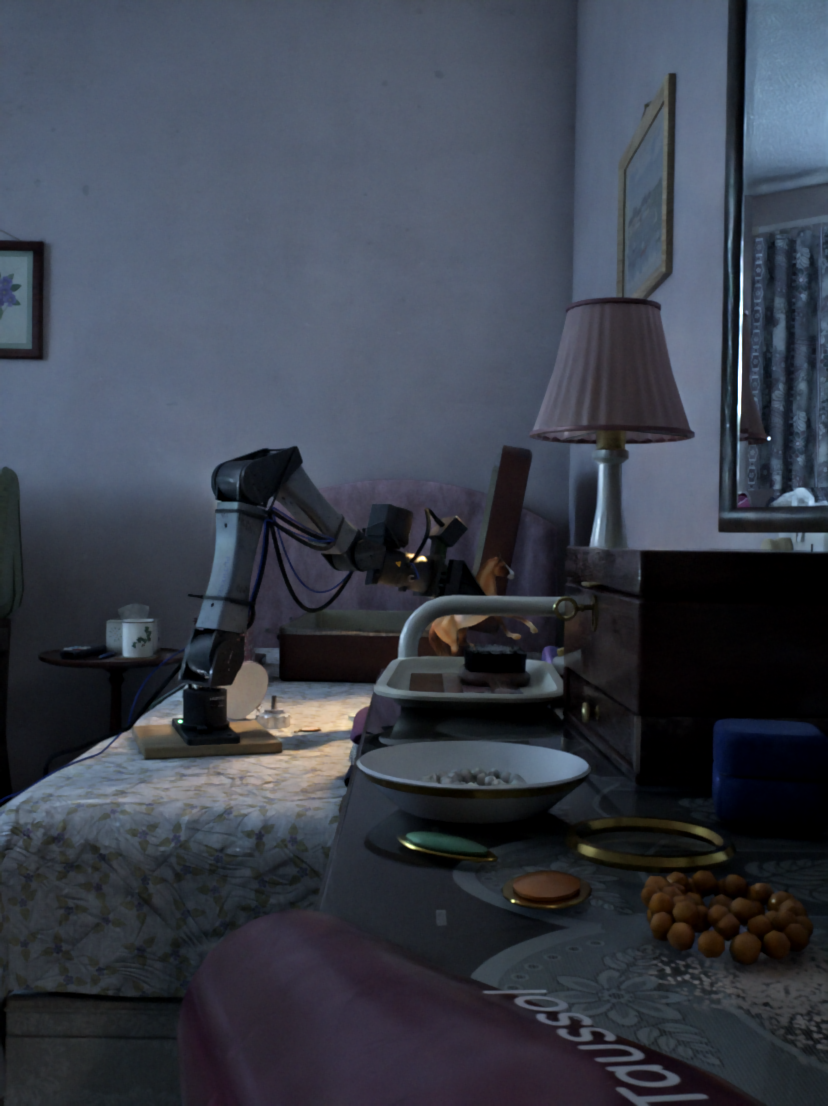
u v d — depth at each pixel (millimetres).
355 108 3245
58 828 1294
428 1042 134
